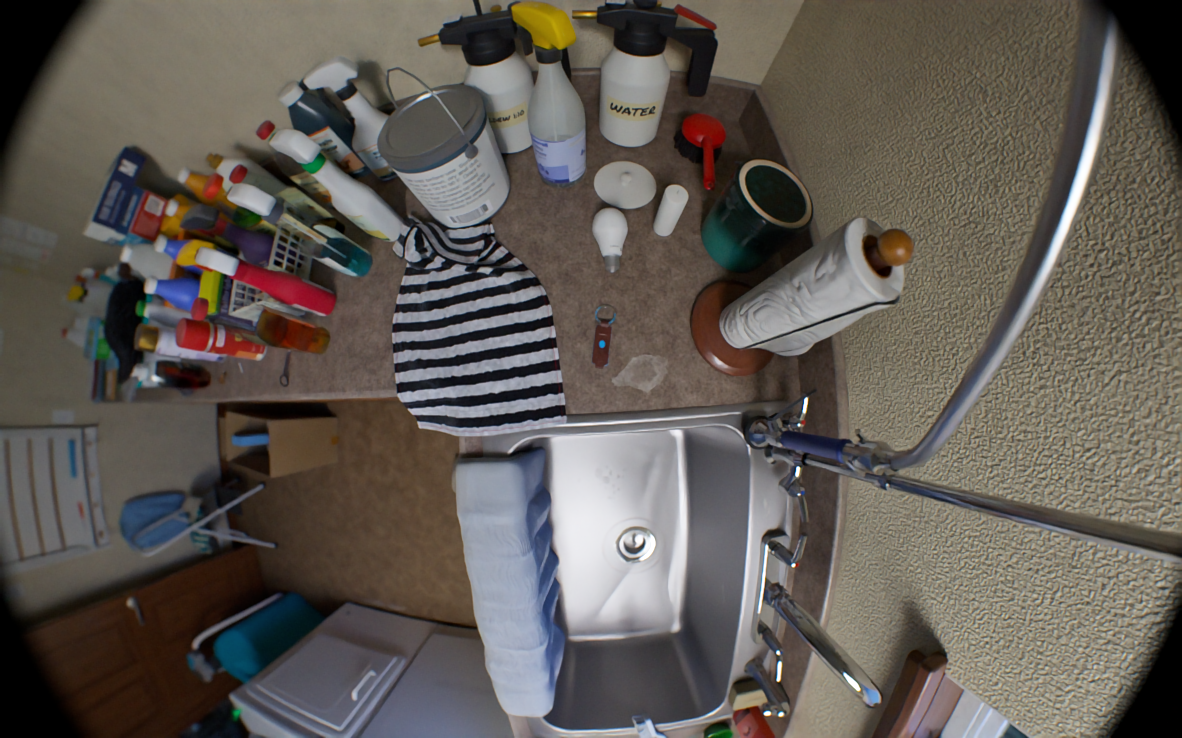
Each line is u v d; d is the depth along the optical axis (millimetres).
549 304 479
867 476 252
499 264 479
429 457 1352
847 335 371
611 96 399
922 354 241
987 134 102
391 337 478
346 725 493
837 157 315
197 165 313
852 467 227
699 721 406
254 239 355
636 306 484
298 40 212
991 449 149
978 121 105
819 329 313
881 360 308
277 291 349
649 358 477
